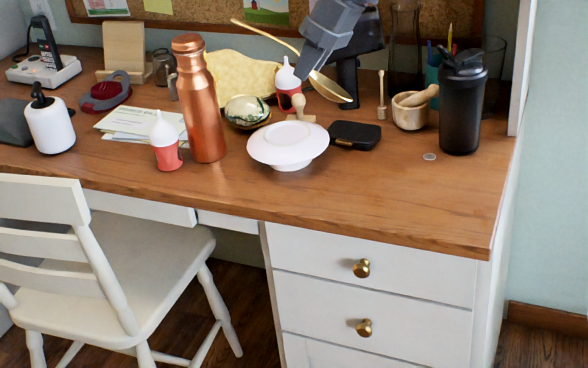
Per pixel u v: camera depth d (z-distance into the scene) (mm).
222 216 1331
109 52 1721
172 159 1318
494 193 1164
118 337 1391
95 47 1937
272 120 1465
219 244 2225
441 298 1201
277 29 1651
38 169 1394
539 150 1577
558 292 1788
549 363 1774
